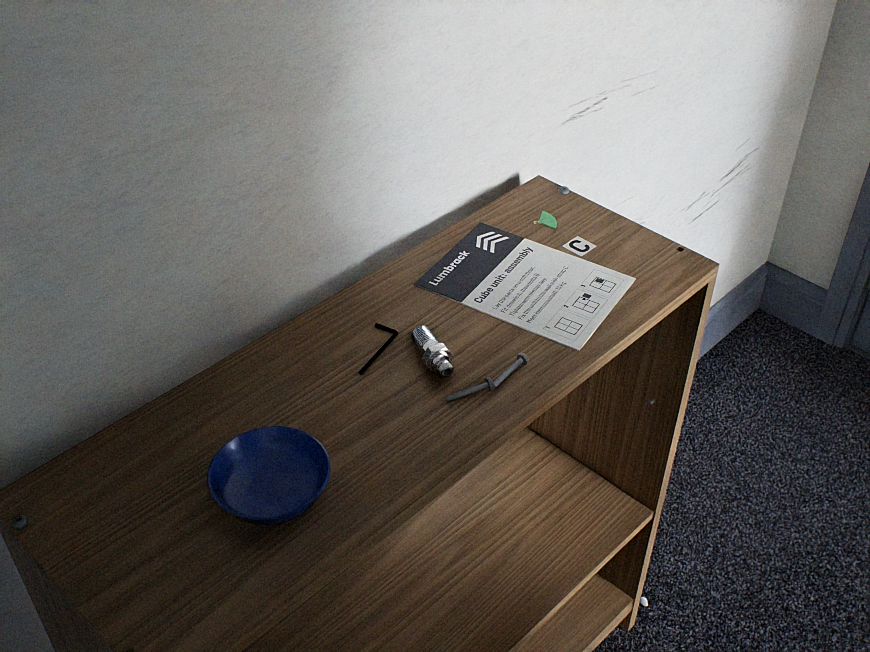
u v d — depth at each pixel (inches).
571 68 51.63
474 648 50.20
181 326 39.97
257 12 35.46
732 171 73.32
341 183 42.92
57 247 33.96
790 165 81.52
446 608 51.99
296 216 41.85
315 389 39.53
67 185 33.11
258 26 35.78
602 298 43.89
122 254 36.12
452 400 39.08
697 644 64.31
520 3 46.07
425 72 43.51
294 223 41.96
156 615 31.59
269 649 50.11
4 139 30.71
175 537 33.94
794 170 81.99
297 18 36.91
